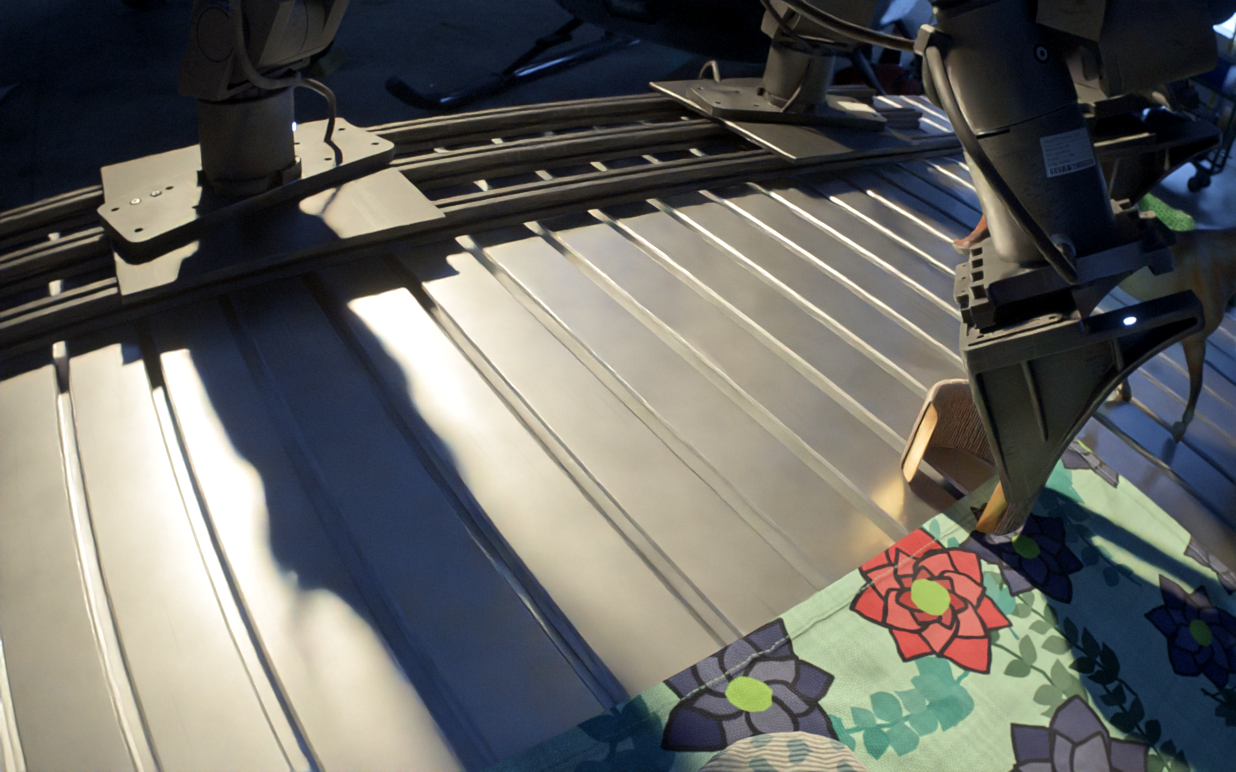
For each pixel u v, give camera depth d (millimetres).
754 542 325
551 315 438
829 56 678
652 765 238
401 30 4341
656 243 523
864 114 742
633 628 283
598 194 547
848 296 506
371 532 299
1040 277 281
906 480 370
